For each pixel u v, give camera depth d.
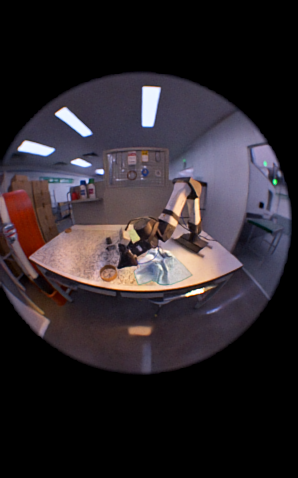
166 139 2.089
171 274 0.337
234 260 0.324
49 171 2.725
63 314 0.403
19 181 0.466
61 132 0.964
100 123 1.188
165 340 0.312
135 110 0.910
